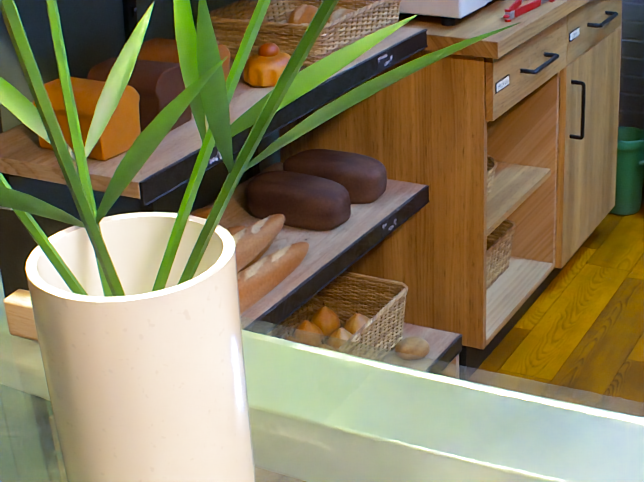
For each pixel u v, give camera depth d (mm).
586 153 3374
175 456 399
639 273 3524
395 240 2895
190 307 385
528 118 3187
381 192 2653
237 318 413
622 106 4311
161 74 1928
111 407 387
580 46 3182
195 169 421
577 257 3631
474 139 2711
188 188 421
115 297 375
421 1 2687
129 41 443
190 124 2012
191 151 1885
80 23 2166
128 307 373
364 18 2420
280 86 361
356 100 381
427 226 2844
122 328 376
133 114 1887
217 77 337
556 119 3155
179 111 322
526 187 3087
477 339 2900
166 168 1816
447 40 2628
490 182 3008
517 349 3110
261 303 2196
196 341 390
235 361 413
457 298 2881
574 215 3356
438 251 2856
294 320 2914
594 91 3359
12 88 418
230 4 2469
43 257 408
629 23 4187
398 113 2767
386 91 2760
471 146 2721
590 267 3565
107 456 396
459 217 2799
